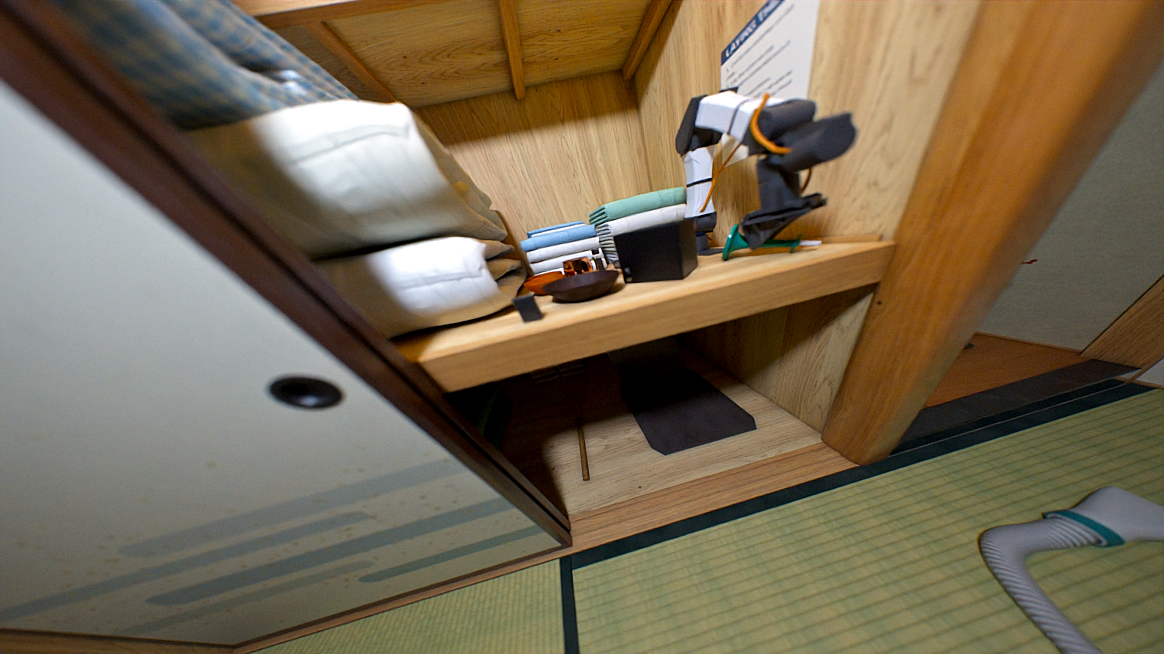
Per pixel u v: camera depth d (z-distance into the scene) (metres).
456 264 0.378
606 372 1.246
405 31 0.527
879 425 0.504
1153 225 0.547
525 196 0.940
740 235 0.482
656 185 0.953
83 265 0.166
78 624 0.373
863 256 0.369
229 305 0.194
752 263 0.443
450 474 0.350
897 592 0.401
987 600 0.376
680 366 1.117
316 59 0.543
